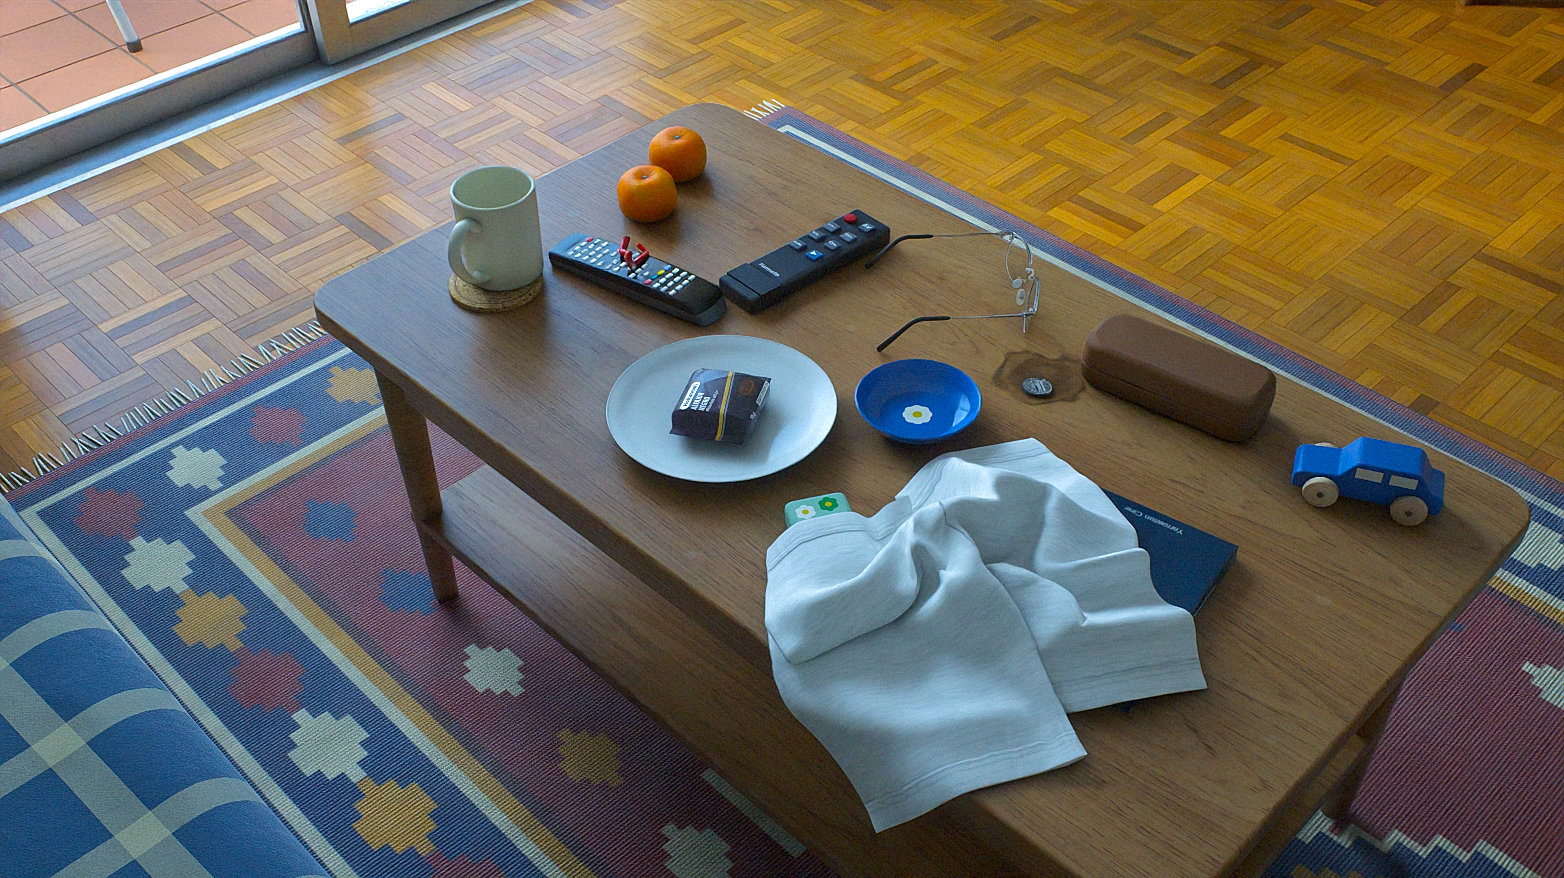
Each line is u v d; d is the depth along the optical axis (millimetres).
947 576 1123
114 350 2139
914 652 1132
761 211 1596
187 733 1098
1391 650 1133
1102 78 2684
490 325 1455
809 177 1645
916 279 1500
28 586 1191
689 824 1526
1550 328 2122
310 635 1724
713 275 1510
